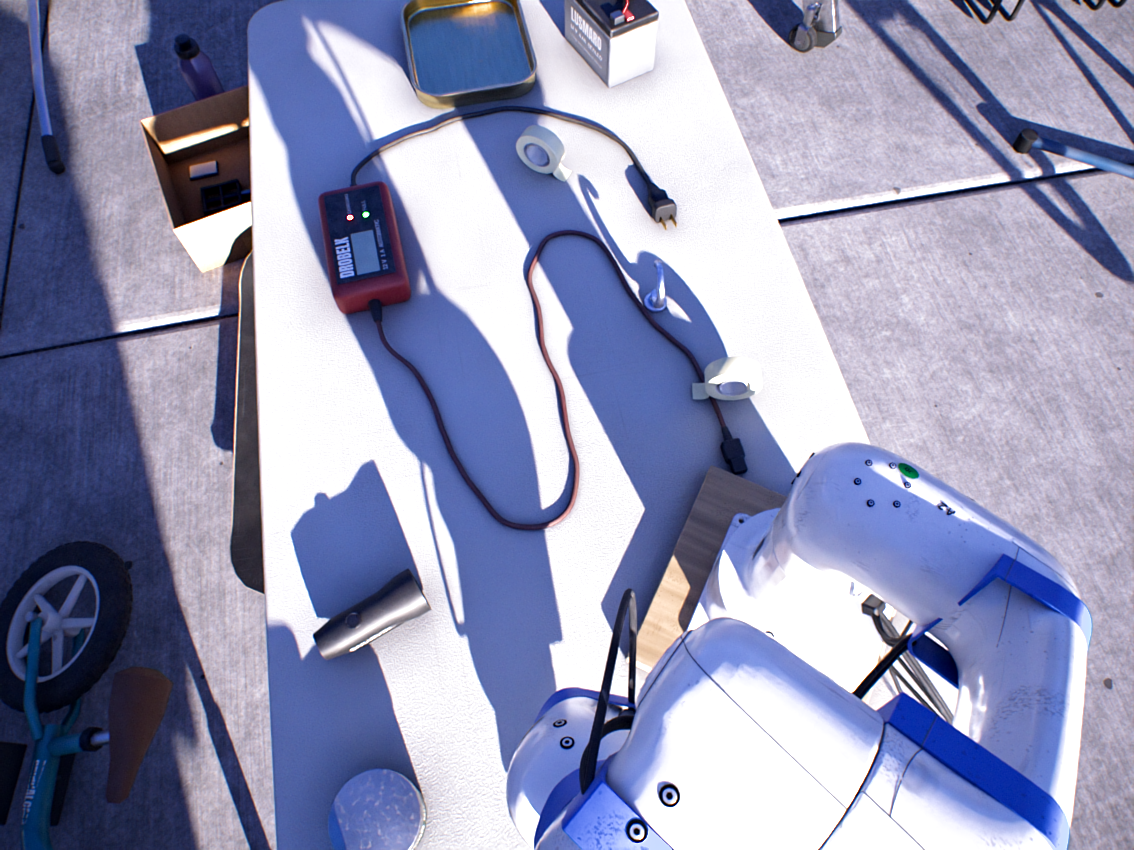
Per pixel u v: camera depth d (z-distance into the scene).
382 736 0.672
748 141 1.983
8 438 1.611
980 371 1.688
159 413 1.637
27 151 1.976
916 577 0.445
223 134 1.935
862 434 0.801
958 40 2.160
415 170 0.957
